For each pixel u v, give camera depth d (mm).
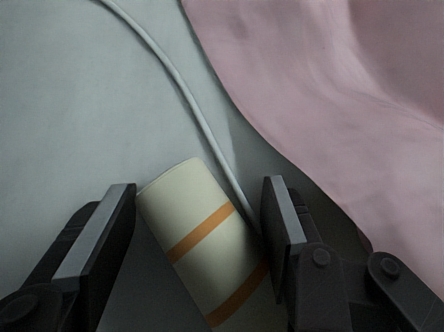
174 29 147
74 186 97
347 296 61
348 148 118
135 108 118
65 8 130
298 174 131
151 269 93
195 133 123
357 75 178
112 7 136
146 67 130
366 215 100
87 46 124
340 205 101
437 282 90
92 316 63
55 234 89
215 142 121
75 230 73
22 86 107
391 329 67
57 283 57
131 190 87
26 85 107
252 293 80
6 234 85
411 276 69
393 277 67
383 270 68
